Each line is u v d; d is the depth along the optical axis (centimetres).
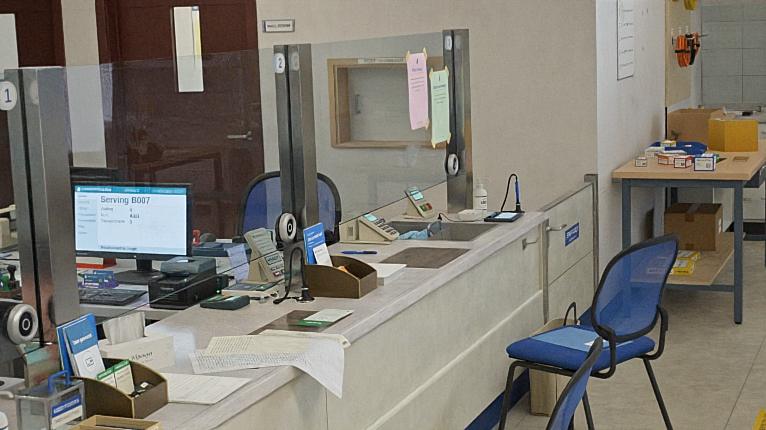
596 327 450.3
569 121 665.2
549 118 668.9
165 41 759.6
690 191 838.7
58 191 298.0
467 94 568.1
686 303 728.6
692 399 555.2
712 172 667.9
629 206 690.2
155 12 759.1
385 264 451.3
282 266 441.6
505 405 481.7
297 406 349.7
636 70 748.6
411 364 429.1
